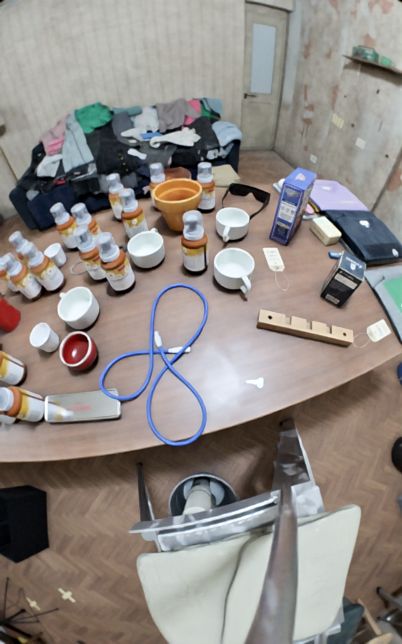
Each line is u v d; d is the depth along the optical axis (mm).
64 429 419
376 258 560
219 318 526
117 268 481
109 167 1527
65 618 439
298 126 1842
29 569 622
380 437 999
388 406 1074
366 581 544
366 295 546
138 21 639
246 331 509
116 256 467
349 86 874
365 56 453
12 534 542
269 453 1031
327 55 784
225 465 1018
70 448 401
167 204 544
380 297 524
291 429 736
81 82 1143
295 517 163
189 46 1052
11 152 1475
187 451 1055
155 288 570
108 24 578
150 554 197
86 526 849
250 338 502
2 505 657
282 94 1744
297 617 118
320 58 877
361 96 854
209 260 605
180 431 420
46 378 471
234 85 1575
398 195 1151
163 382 465
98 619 497
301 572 164
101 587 652
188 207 560
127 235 669
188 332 513
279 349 488
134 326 524
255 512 233
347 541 179
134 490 962
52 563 690
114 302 556
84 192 1628
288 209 520
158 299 551
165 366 472
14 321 527
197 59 1221
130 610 578
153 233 577
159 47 1012
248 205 721
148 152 1581
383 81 561
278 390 448
